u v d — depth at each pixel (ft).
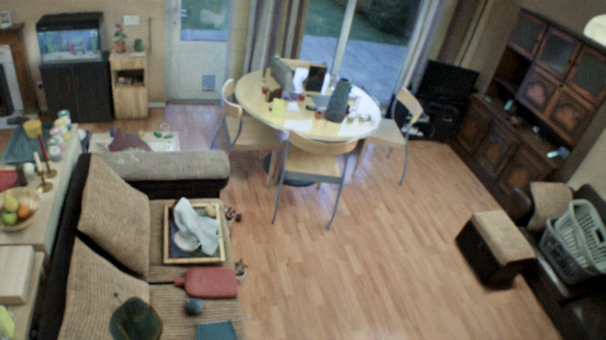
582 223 7.595
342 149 7.934
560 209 7.760
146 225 6.542
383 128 10.511
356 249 8.877
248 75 10.293
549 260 7.606
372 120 8.675
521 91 9.566
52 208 5.937
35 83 12.318
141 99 12.140
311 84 9.571
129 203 6.531
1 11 10.379
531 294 7.788
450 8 10.748
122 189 6.605
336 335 7.120
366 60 19.031
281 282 8.086
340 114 8.414
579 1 7.532
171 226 7.021
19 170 5.986
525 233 8.185
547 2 8.729
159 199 8.024
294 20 10.927
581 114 7.440
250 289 7.922
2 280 4.669
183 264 6.532
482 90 12.241
